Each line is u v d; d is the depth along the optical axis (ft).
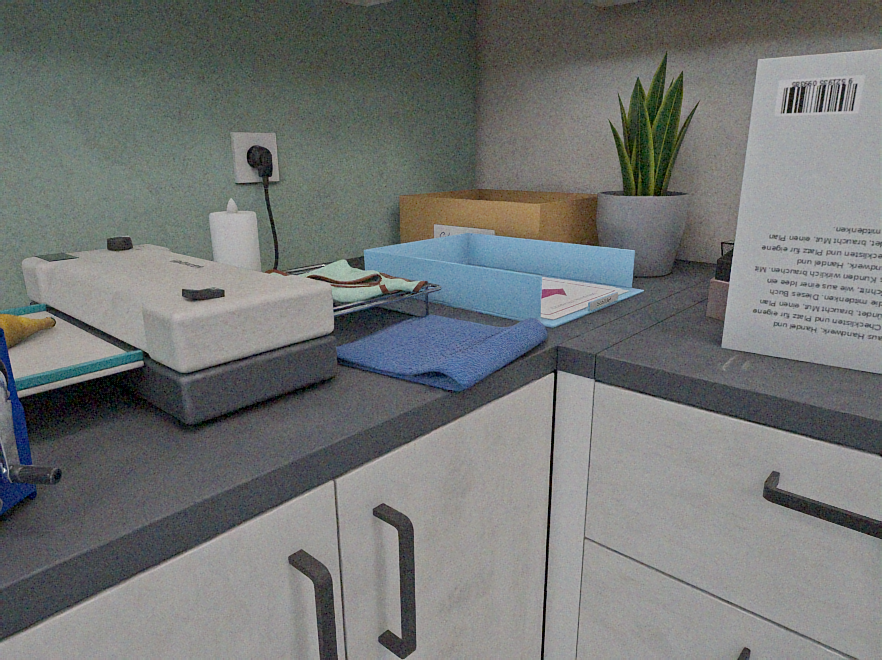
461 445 1.926
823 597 1.810
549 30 4.188
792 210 1.966
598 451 2.231
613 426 2.166
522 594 2.413
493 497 2.122
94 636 1.162
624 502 2.203
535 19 4.240
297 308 1.735
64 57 2.686
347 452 1.564
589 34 4.006
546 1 4.157
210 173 3.269
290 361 1.751
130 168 2.969
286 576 1.489
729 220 3.674
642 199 3.217
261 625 1.460
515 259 3.517
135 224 3.034
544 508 2.417
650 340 2.291
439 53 4.345
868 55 1.765
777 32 3.306
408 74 4.168
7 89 2.558
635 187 3.422
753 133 1.980
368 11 3.830
